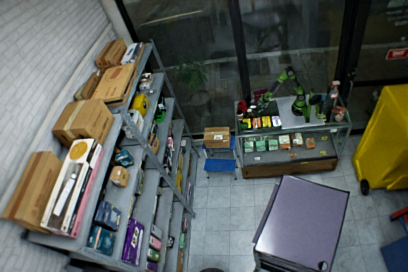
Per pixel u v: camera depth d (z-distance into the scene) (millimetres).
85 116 1271
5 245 950
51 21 1376
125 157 1585
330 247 1396
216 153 3436
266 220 1647
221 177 3167
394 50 1984
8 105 1058
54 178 1133
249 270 2321
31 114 1217
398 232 2112
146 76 2200
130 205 1471
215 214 2850
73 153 1204
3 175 993
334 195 1625
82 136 1270
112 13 2062
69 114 1332
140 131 1842
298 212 1625
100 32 1979
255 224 2649
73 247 965
